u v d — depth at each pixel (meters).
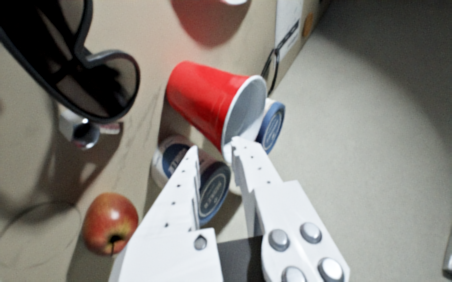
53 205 0.218
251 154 0.109
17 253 0.207
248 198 0.087
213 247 0.060
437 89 0.535
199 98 0.241
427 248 0.390
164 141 0.311
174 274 0.054
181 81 0.261
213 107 0.227
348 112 0.553
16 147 0.175
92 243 0.218
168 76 0.278
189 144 0.313
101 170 0.249
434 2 0.679
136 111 0.258
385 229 0.416
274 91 0.634
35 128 0.181
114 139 0.247
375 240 0.411
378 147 0.495
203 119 0.241
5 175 0.176
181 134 0.344
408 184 0.446
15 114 0.167
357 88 0.583
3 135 0.166
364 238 0.416
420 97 0.534
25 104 0.170
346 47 0.661
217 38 0.329
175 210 0.080
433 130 0.489
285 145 0.543
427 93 0.535
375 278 0.384
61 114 0.190
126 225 0.234
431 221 0.408
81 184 0.235
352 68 0.618
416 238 0.400
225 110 0.216
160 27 0.242
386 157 0.481
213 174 0.271
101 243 0.220
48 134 0.191
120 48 0.214
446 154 0.459
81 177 0.231
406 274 0.378
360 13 0.722
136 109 0.257
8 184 0.180
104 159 0.246
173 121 0.317
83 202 0.245
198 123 0.251
